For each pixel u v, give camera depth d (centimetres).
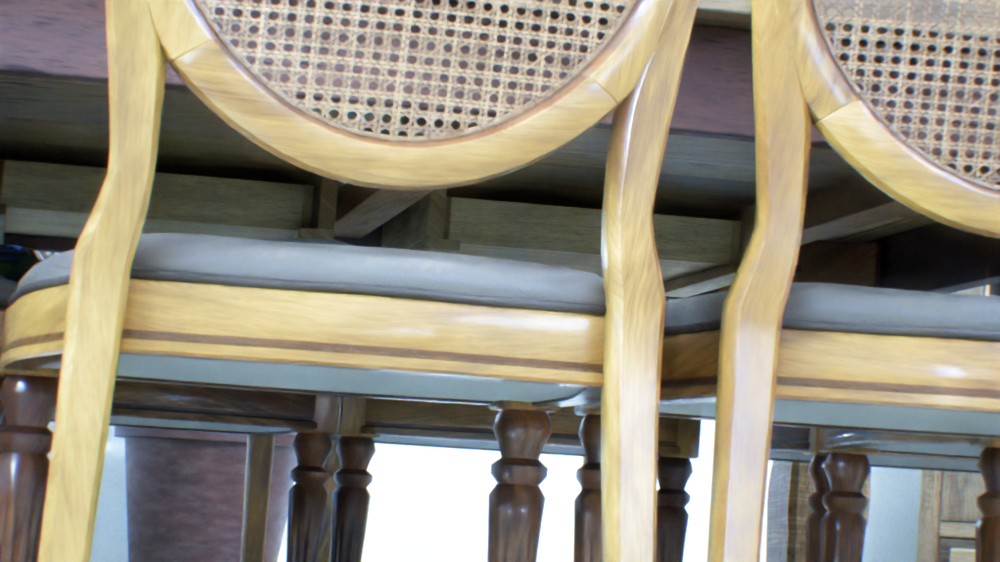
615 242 184.1
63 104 281.0
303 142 178.4
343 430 328.9
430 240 319.8
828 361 187.4
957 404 187.3
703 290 353.3
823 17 187.2
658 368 184.1
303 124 178.4
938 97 187.7
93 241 175.4
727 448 183.0
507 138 181.7
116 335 175.3
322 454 325.8
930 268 334.7
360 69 207.9
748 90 214.3
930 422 215.3
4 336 213.6
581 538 221.1
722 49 214.3
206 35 177.2
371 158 179.5
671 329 199.5
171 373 208.8
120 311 175.8
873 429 231.5
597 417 222.3
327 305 180.0
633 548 180.5
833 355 187.4
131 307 178.3
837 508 282.1
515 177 318.7
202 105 275.9
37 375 212.0
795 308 188.2
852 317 188.3
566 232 328.5
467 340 182.3
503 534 220.5
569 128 182.9
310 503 324.4
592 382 185.1
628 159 184.2
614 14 185.2
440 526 551.9
